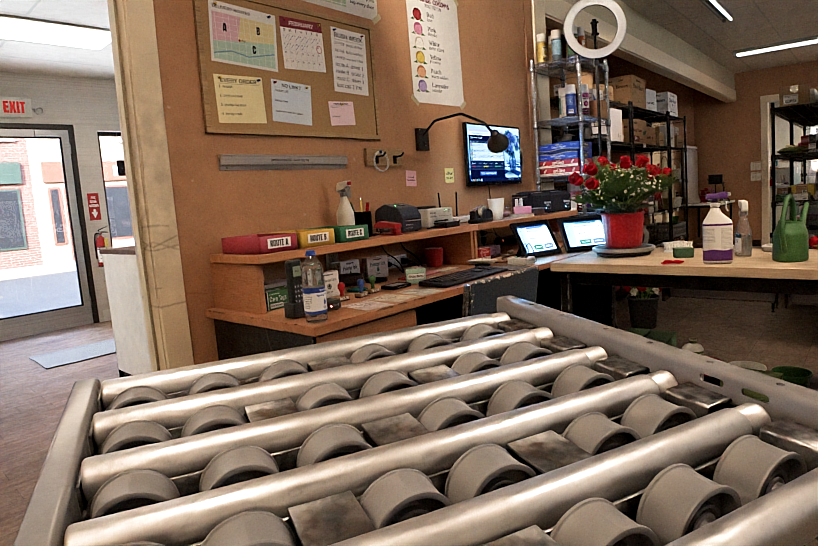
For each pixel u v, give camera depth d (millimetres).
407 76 2660
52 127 5602
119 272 3429
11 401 3413
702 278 2071
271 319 1642
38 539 546
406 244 2686
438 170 2857
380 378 965
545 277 3451
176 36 1798
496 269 2267
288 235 1787
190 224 1860
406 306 1770
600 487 617
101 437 823
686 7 4963
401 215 2288
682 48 6125
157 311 1784
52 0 3719
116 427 832
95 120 5935
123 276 3393
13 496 2167
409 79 2671
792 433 697
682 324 4122
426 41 2757
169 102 1790
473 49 3064
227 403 903
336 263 2261
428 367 1055
